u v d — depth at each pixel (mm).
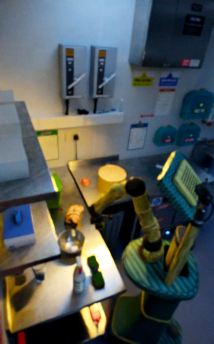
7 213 985
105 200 1156
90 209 1236
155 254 1226
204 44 2006
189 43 1942
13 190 705
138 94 2316
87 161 2473
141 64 1887
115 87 2173
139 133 2598
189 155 3197
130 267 1230
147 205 1096
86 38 1829
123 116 2276
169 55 1933
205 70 2477
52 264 1471
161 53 1894
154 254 1225
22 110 1279
